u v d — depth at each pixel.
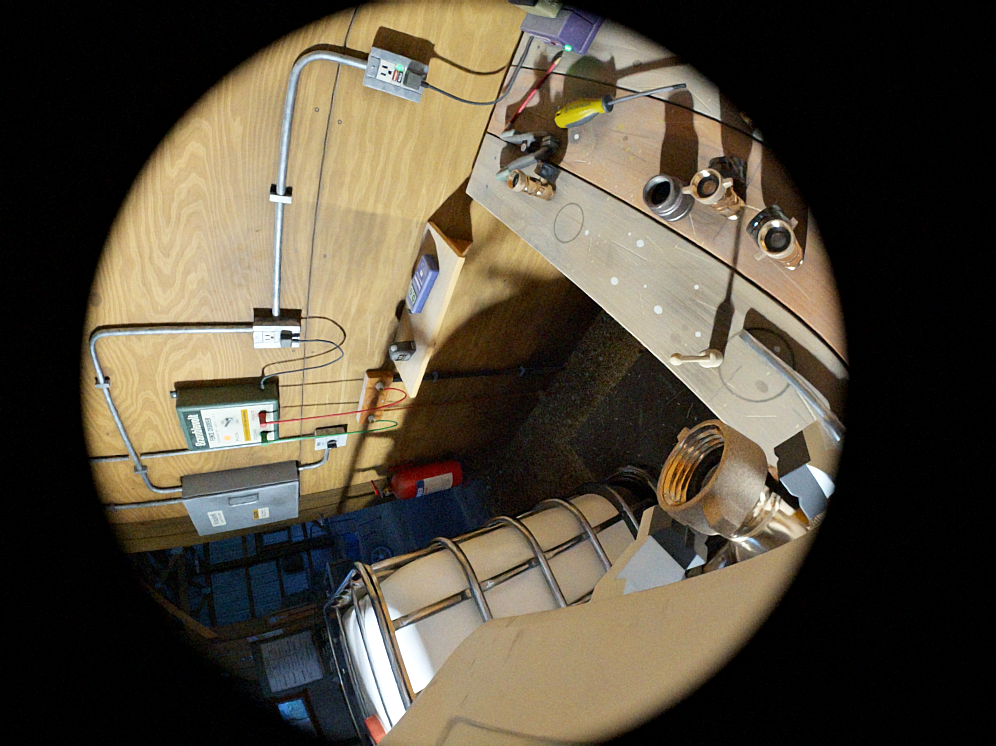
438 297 0.819
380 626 0.618
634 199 0.437
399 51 0.562
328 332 0.956
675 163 0.383
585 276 0.519
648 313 0.437
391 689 0.733
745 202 0.323
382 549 4.579
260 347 0.835
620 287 0.470
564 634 0.082
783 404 0.311
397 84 0.569
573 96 0.499
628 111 0.425
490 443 1.966
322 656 3.222
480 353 1.329
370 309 0.964
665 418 1.276
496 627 0.113
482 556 0.848
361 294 0.917
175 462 1.019
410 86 0.561
